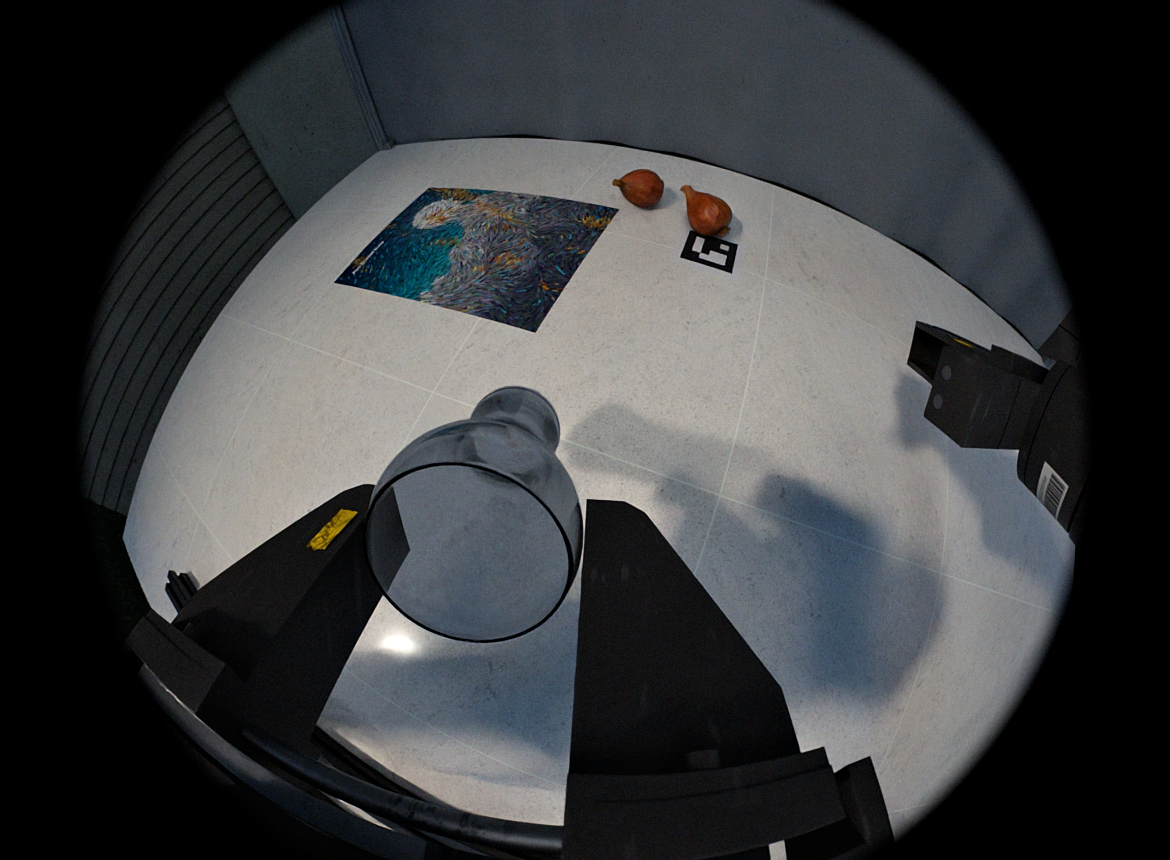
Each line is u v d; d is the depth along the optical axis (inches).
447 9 9.99
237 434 11.84
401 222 16.08
